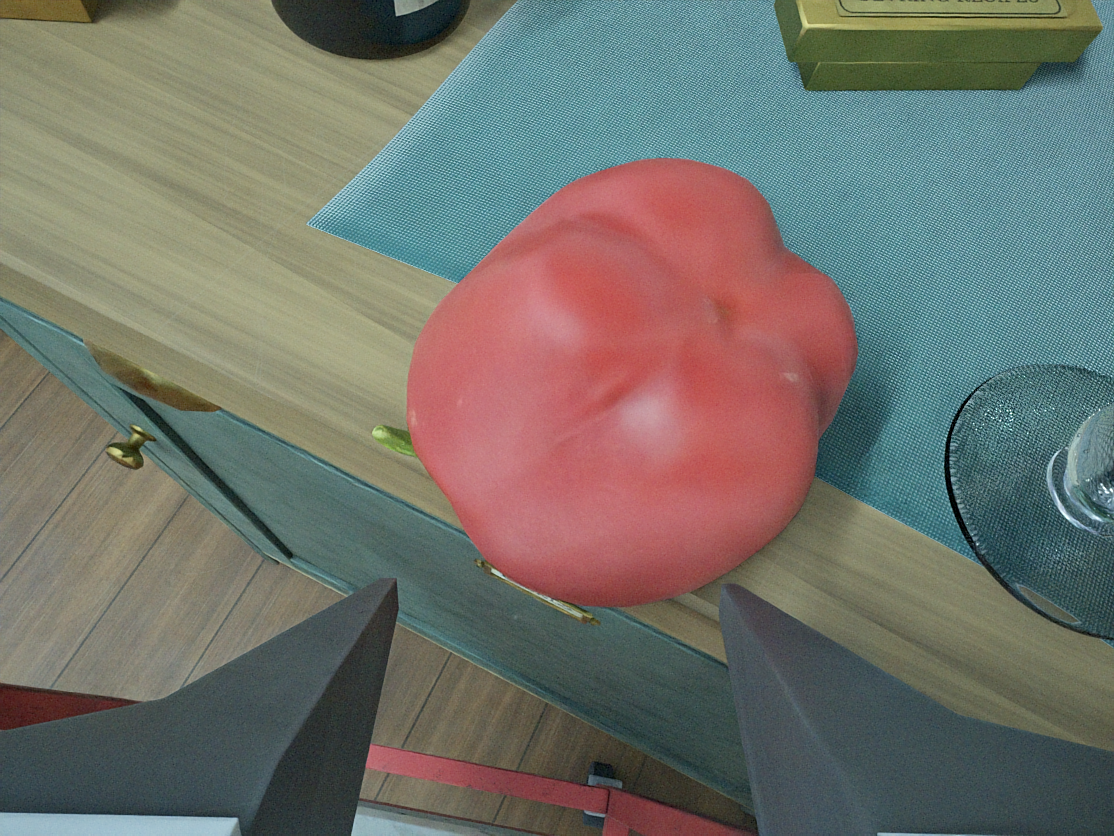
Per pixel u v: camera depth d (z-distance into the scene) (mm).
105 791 71
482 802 967
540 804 971
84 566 1038
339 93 232
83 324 221
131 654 1001
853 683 92
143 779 72
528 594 412
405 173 222
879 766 75
